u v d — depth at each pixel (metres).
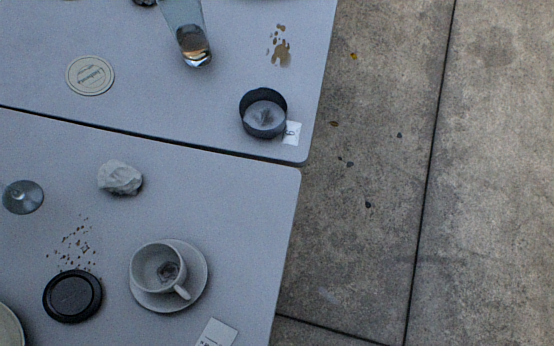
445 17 1.611
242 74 0.642
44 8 0.642
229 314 0.557
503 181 1.470
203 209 0.588
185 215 0.584
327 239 1.373
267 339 0.553
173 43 0.645
